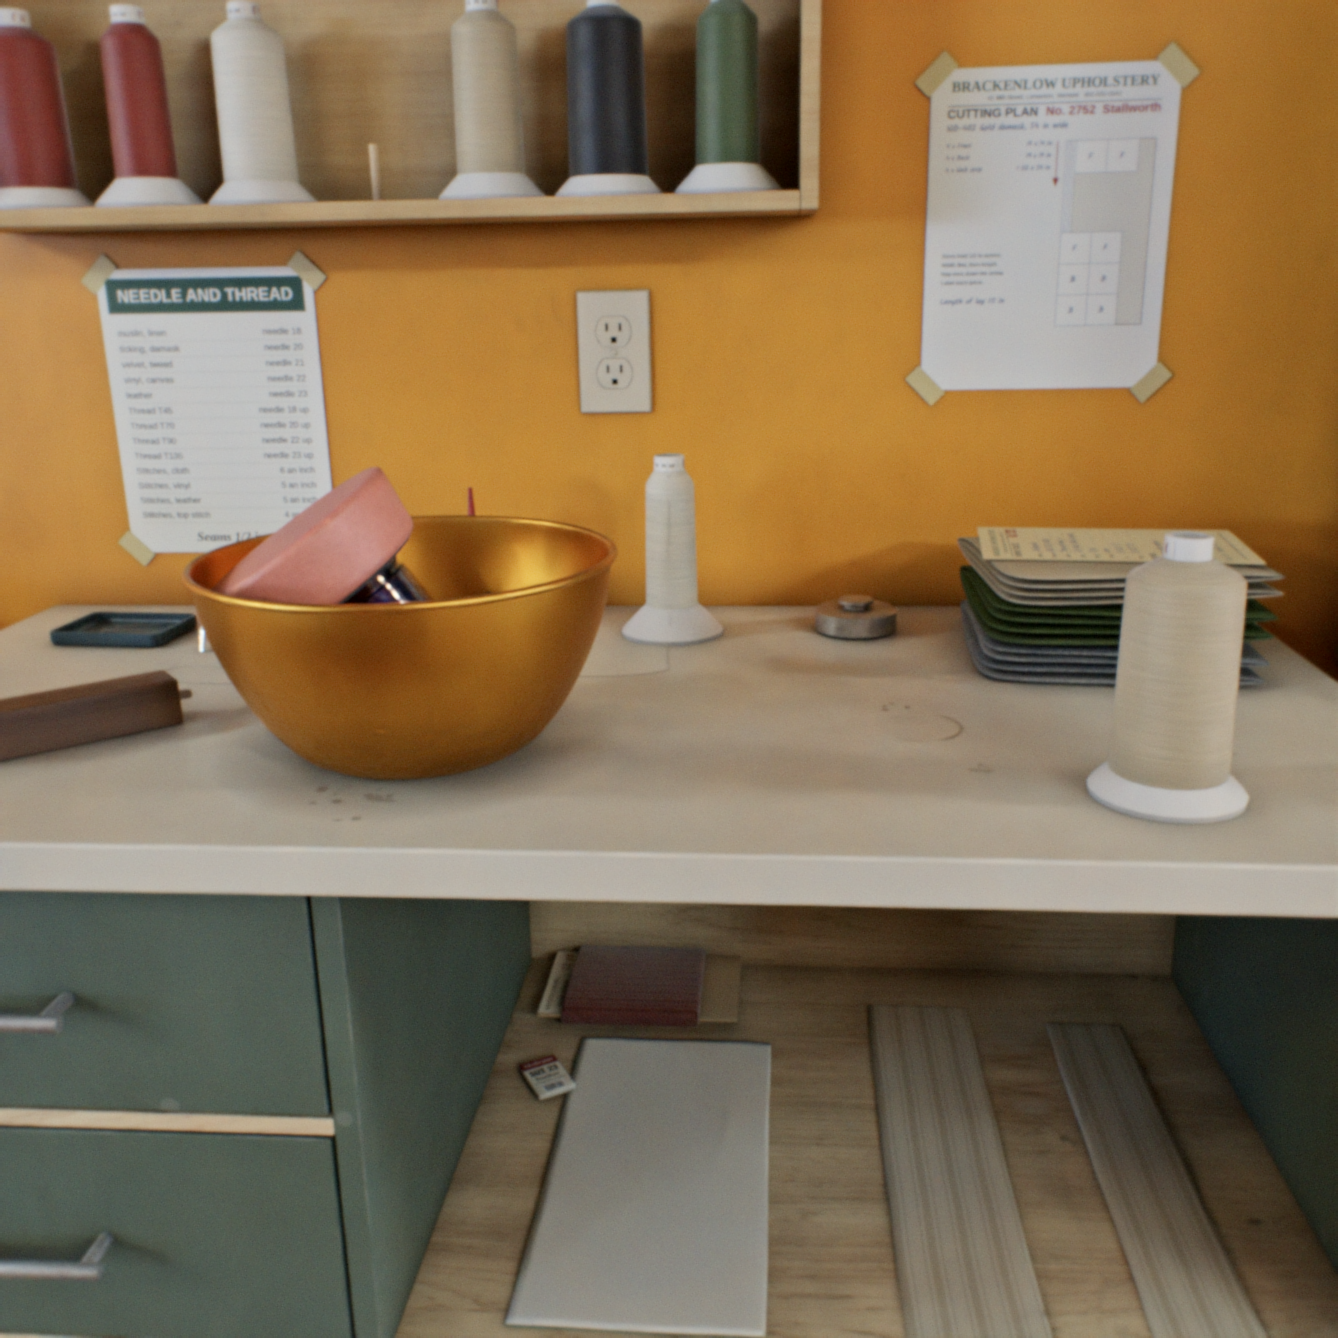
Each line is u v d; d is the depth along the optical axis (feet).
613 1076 4.046
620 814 2.679
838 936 4.643
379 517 2.811
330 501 2.919
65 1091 2.860
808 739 3.087
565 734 3.155
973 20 3.815
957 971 4.624
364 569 2.773
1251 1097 3.794
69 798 2.826
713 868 2.492
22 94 3.776
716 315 4.108
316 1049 2.777
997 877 2.448
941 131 3.900
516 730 2.856
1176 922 4.506
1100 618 3.407
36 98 3.796
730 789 2.797
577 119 3.678
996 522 4.217
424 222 3.939
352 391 4.272
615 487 4.289
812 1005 4.428
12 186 3.836
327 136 4.018
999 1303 3.135
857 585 4.313
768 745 3.053
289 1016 2.760
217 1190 2.901
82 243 4.211
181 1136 2.869
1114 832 2.546
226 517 4.424
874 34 3.847
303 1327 2.989
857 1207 3.472
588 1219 3.437
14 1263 2.867
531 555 3.389
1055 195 3.923
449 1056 3.581
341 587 2.753
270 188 3.778
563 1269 3.267
